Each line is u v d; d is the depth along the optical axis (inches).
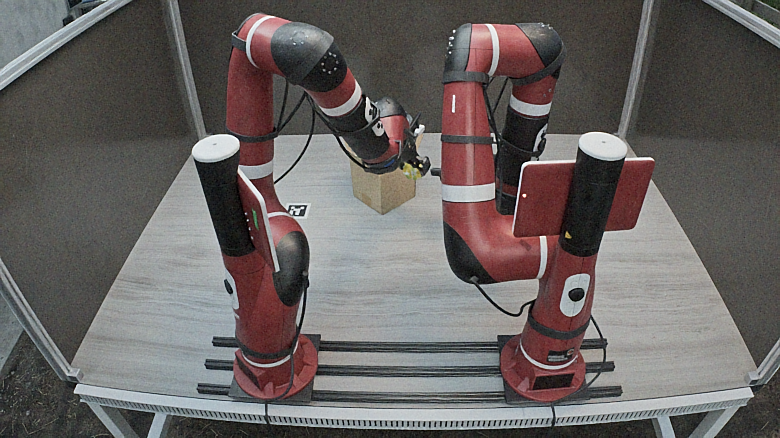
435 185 71.90
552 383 42.89
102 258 55.62
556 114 80.63
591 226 33.55
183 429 73.16
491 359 48.23
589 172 31.31
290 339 42.82
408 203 68.75
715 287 53.65
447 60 37.36
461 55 36.08
